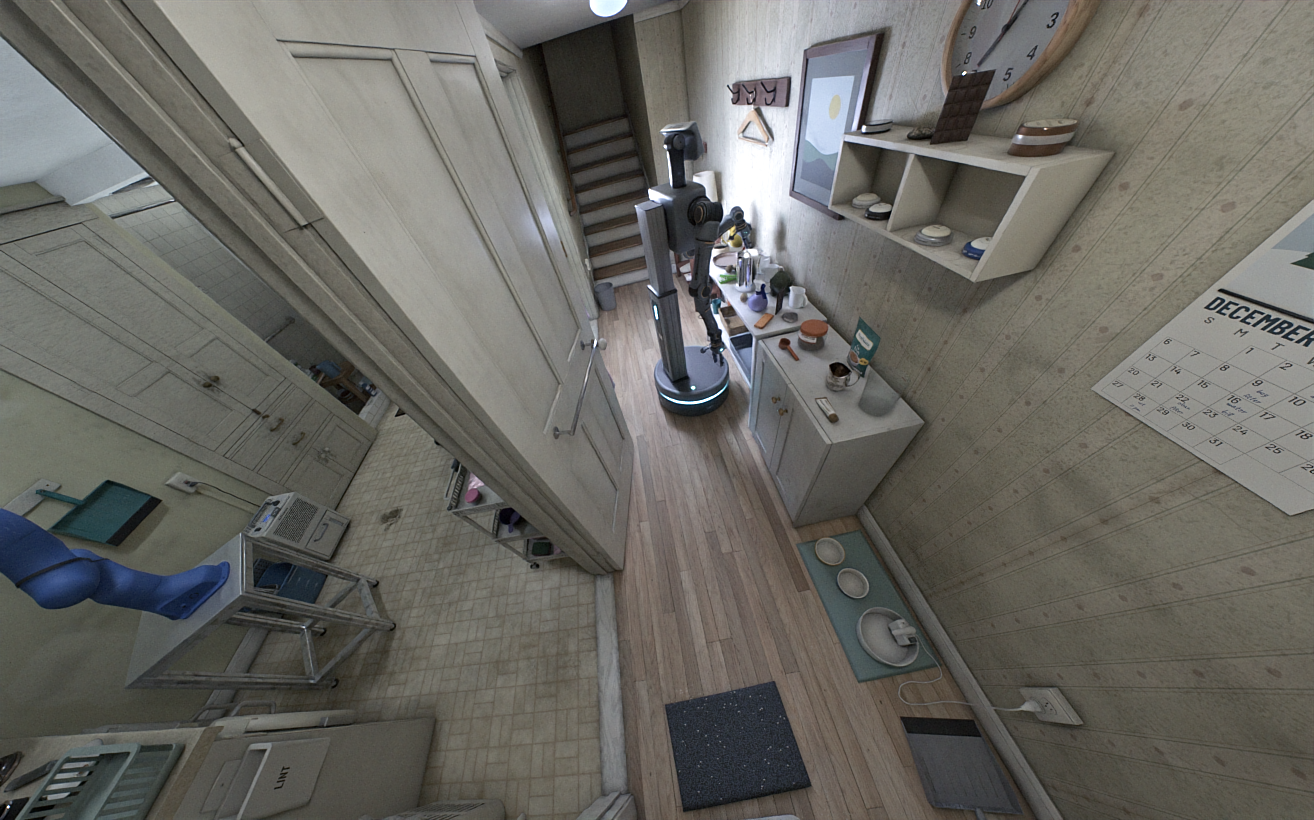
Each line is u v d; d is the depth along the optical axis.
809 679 1.189
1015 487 0.770
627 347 2.956
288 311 3.143
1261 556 0.419
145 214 2.209
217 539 1.677
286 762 0.783
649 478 1.977
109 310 1.446
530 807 1.103
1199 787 0.518
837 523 1.555
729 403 2.242
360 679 1.518
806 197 1.341
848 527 1.531
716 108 2.086
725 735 1.128
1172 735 0.545
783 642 1.287
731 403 2.238
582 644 1.442
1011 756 0.898
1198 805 0.522
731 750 1.097
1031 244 0.587
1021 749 0.875
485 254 0.734
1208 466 0.455
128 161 1.297
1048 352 0.642
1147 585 0.552
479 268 0.708
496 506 1.160
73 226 1.376
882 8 0.798
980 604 0.939
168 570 1.470
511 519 1.478
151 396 1.539
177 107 0.305
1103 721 0.657
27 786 0.692
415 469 2.476
